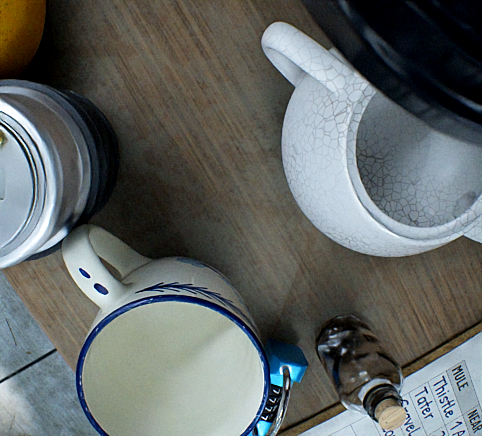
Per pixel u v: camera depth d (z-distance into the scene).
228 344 0.304
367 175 0.315
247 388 0.256
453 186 0.310
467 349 0.348
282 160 0.286
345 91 0.236
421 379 0.349
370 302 0.339
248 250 0.325
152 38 0.296
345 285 0.335
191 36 0.298
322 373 0.346
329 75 0.235
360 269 0.334
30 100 0.214
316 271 0.331
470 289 0.344
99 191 0.258
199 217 0.319
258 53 0.303
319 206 0.264
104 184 0.259
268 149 0.314
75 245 0.218
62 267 0.317
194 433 0.251
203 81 0.304
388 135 0.312
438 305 0.344
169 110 0.305
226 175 0.315
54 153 0.195
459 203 0.305
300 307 0.335
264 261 0.327
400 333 0.345
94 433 1.210
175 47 0.299
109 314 0.214
